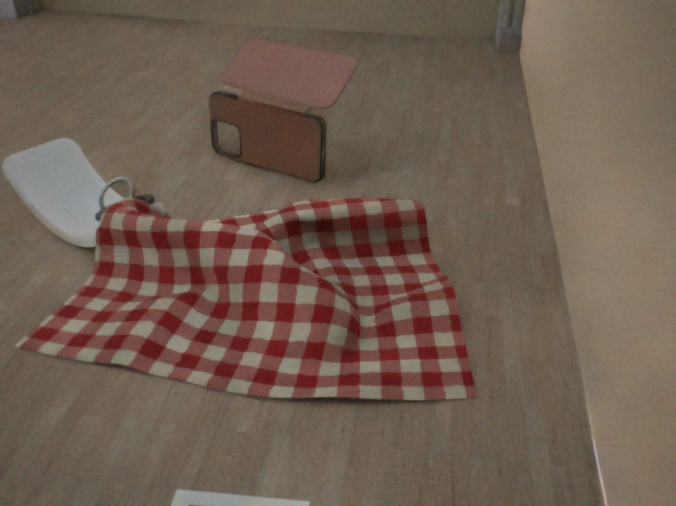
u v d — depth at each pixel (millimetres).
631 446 392
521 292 618
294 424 477
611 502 420
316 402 495
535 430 481
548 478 446
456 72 1124
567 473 450
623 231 450
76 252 644
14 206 710
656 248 381
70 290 595
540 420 489
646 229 402
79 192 695
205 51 1166
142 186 757
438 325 565
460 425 482
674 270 350
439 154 856
